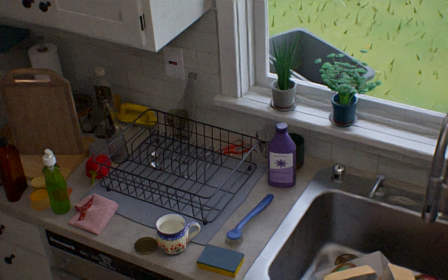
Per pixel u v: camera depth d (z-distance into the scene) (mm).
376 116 2125
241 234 1953
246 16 2154
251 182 2174
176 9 1962
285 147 2055
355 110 2091
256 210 2035
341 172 2125
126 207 2111
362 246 2188
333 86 2020
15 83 2149
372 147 2129
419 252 2088
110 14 1914
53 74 2119
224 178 2199
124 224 2053
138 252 1945
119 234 2020
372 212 2099
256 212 2029
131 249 1968
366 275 1928
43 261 2261
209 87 2324
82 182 2222
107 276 2111
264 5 2144
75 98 2534
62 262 2156
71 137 2262
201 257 1889
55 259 2211
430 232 2031
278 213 2058
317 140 2221
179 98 2424
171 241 1890
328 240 2230
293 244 2023
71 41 2534
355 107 2078
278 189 2146
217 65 2253
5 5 2098
